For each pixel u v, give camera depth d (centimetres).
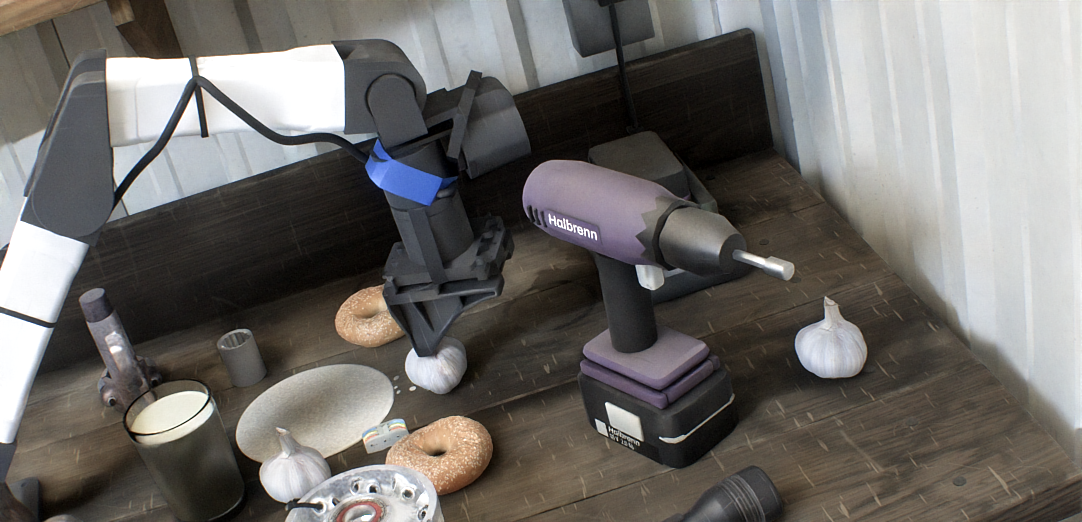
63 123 95.0
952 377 105.8
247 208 137.9
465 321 130.9
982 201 105.9
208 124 100.6
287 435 108.6
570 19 135.9
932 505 93.7
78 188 97.4
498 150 107.9
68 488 120.9
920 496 94.8
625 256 96.5
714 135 145.6
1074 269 93.2
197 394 111.1
